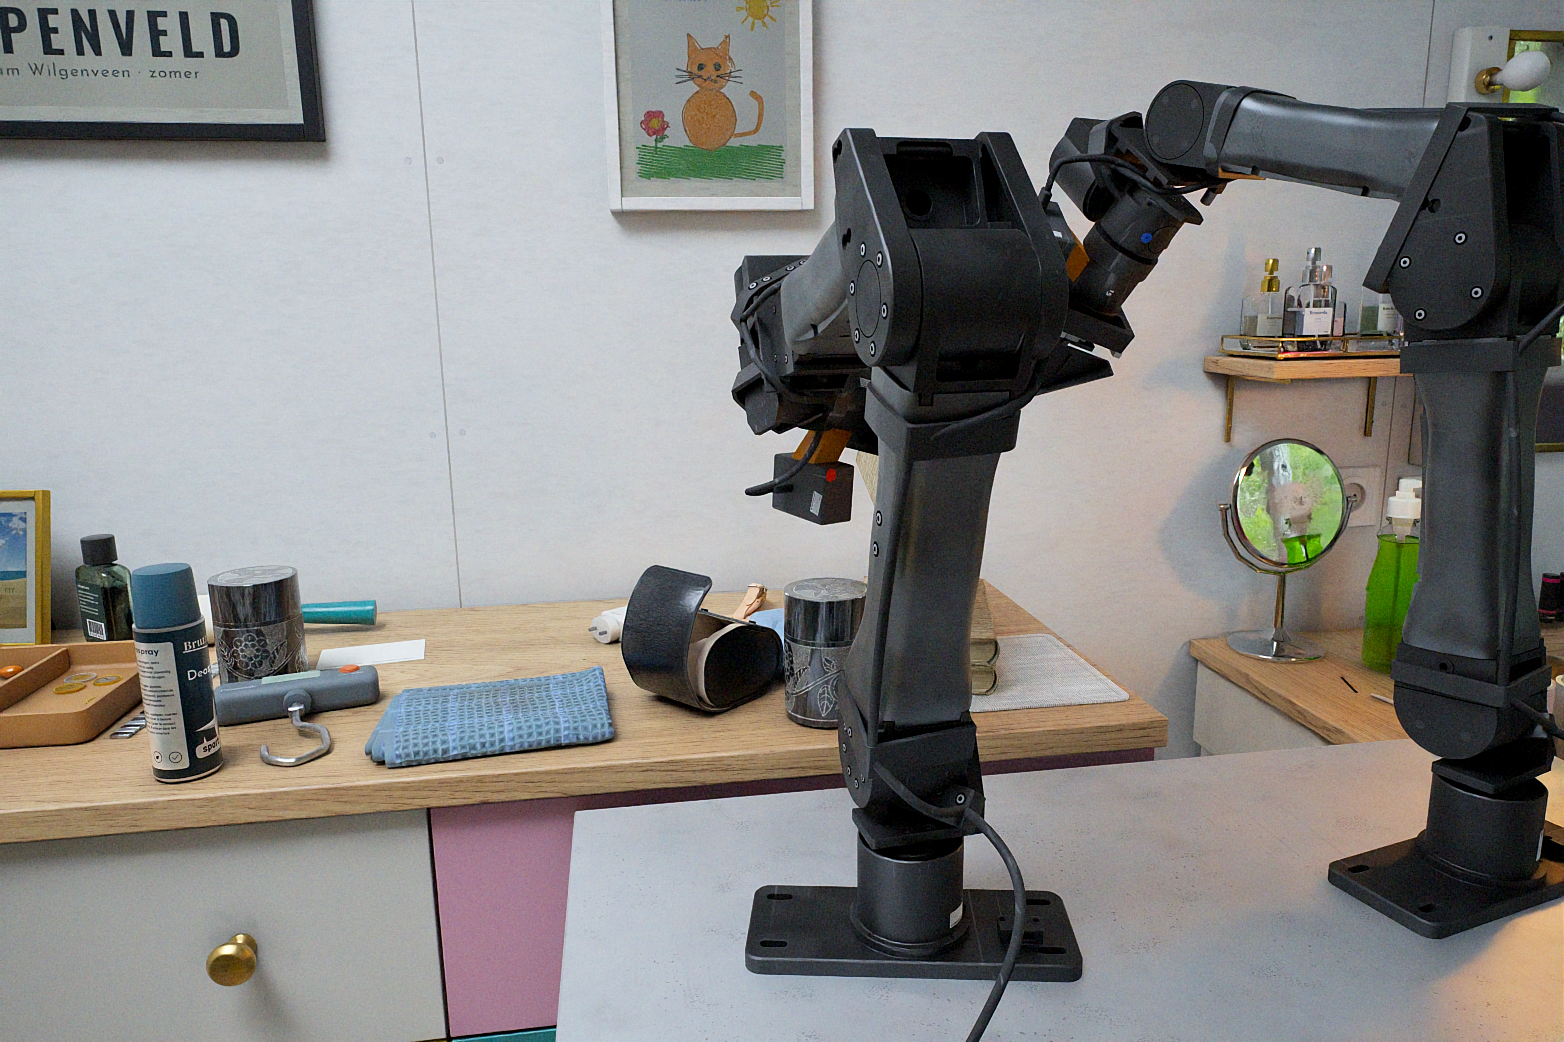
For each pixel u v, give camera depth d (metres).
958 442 0.491
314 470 1.184
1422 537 0.663
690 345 1.222
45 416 1.130
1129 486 1.344
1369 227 1.326
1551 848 0.679
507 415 1.205
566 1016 0.553
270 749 0.837
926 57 1.200
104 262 1.110
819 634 0.842
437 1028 0.838
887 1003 0.559
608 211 1.179
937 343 0.469
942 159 0.531
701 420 1.241
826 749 0.830
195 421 1.155
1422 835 0.693
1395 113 0.651
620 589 1.266
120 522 1.163
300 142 1.117
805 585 0.883
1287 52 1.265
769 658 0.933
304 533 1.196
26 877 0.764
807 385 0.761
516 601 1.249
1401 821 0.744
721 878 0.683
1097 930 0.621
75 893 0.772
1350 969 0.582
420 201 1.146
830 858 0.706
